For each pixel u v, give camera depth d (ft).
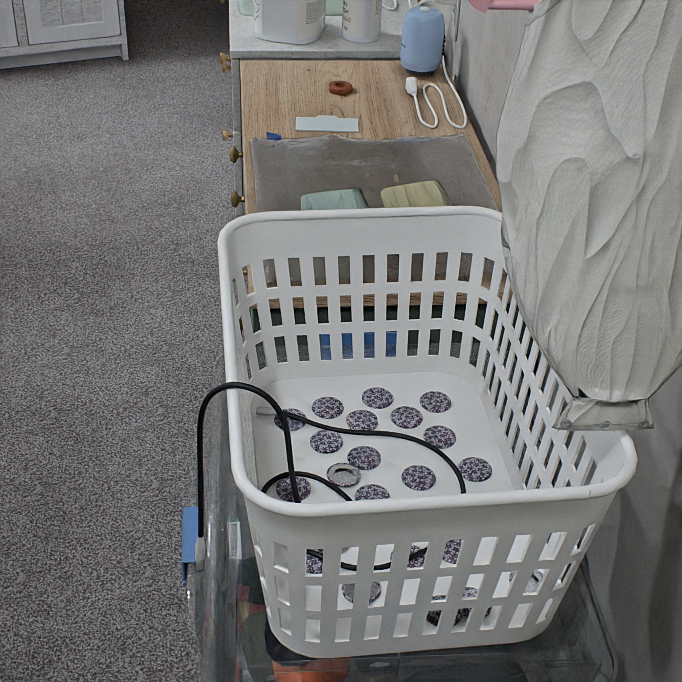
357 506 2.699
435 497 2.730
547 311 2.726
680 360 2.801
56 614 5.595
